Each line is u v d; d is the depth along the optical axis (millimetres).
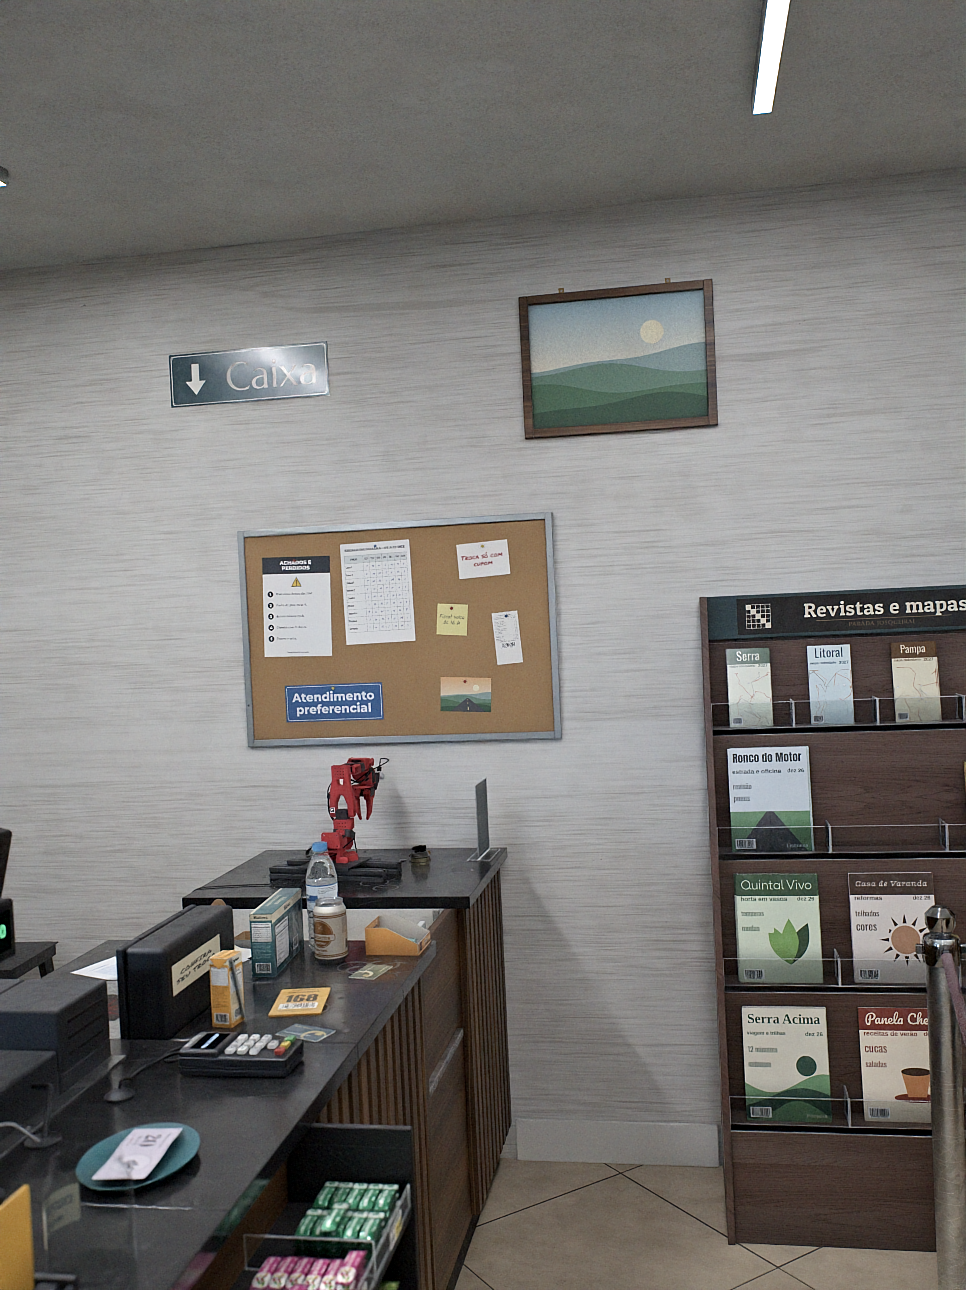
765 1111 2933
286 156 2865
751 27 2333
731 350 3265
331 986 2171
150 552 3582
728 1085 2909
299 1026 1957
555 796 3388
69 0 2119
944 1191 2389
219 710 3559
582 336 3327
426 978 2546
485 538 3389
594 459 3340
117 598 3606
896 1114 2891
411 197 3181
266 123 2673
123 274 3571
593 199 3261
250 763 3546
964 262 3153
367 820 3488
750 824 3102
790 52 2447
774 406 3249
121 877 3631
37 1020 1713
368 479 3457
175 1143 1525
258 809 3546
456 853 3354
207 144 2773
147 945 1951
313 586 3482
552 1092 3415
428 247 3405
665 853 3338
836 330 3215
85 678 3632
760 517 3265
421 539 3421
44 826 3671
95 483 3607
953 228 3155
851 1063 2953
